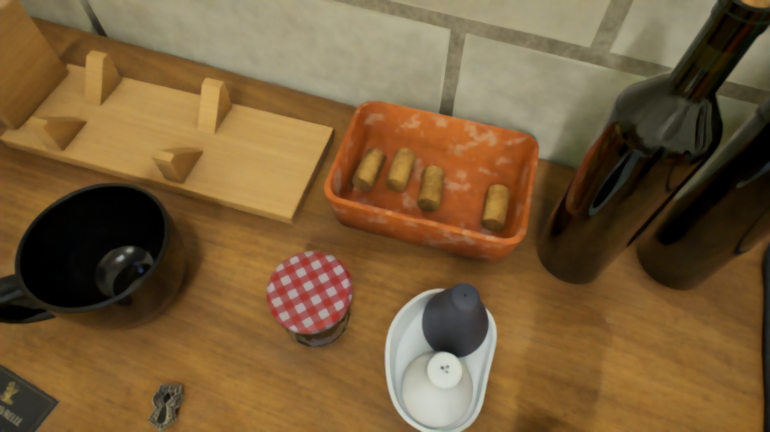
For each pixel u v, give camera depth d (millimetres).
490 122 588
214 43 642
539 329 477
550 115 548
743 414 440
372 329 475
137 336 468
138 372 450
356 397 442
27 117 582
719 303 494
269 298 416
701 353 468
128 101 601
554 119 551
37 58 575
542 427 432
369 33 541
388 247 521
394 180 532
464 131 543
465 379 394
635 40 444
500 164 565
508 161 559
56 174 563
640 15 425
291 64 624
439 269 509
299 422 431
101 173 564
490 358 444
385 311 484
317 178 565
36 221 427
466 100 573
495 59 512
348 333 472
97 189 448
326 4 529
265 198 531
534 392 447
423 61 547
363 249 519
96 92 592
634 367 460
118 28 685
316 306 413
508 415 436
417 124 553
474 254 499
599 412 439
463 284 403
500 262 514
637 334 476
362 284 499
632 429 432
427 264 511
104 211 471
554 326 479
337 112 618
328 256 437
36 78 580
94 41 678
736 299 497
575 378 454
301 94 633
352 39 557
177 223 532
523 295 495
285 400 440
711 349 470
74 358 456
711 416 439
